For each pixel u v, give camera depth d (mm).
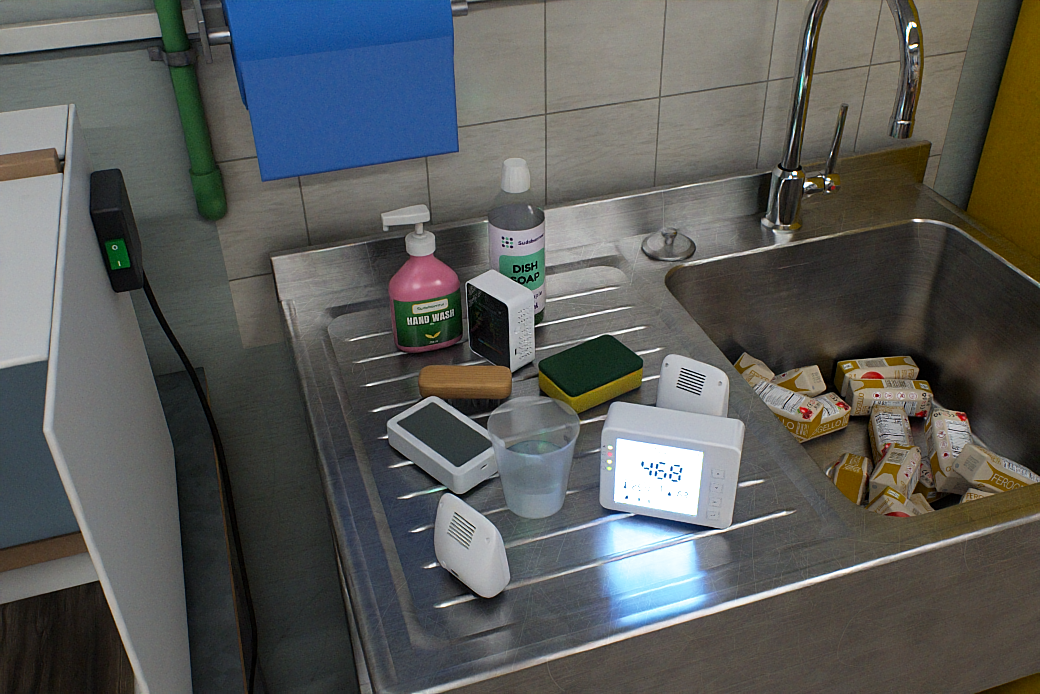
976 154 1479
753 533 896
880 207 1373
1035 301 1218
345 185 1188
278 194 1168
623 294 1219
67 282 652
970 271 1313
